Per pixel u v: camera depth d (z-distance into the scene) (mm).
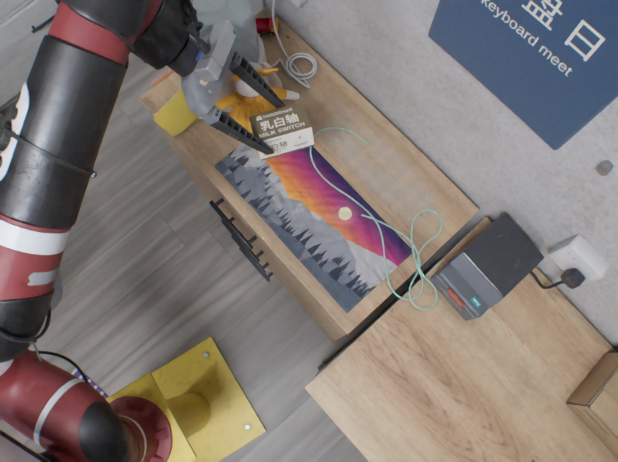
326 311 983
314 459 1625
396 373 942
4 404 742
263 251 1258
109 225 1857
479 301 897
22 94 424
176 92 1096
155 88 1120
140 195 1892
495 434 909
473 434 909
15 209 430
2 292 447
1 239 437
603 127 620
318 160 1067
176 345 1731
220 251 1829
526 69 592
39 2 1691
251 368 1710
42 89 416
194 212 1872
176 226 1856
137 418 1038
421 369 944
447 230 1024
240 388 1679
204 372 1694
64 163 438
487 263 894
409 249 1012
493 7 563
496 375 940
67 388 775
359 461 1623
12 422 748
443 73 833
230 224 1115
